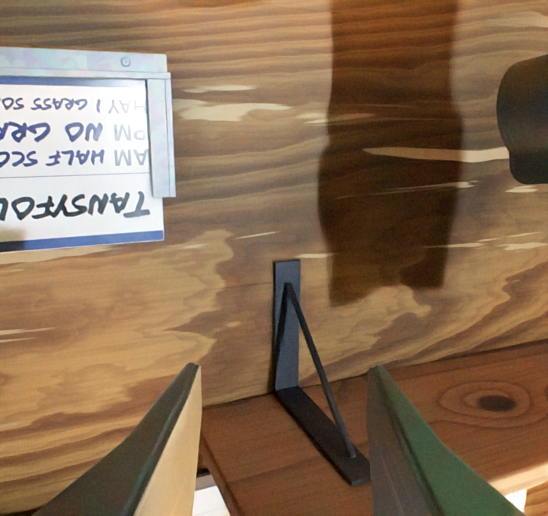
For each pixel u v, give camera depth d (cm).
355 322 50.8
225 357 46.4
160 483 8.1
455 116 49.7
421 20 46.0
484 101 50.5
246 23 40.5
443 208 51.6
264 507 34.7
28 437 41.5
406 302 52.6
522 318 59.3
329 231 47.4
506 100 29.9
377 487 10.0
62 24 35.9
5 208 33.0
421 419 9.0
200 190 42.1
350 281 49.5
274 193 44.6
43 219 34.0
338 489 36.4
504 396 48.6
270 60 41.8
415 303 53.1
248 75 41.4
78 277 40.1
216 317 45.2
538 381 51.3
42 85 32.2
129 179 35.4
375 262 50.1
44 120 32.7
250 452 40.3
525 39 50.6
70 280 40.0
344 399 47.9
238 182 43.1
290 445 41.2
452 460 8.0
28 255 38.4
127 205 35.7
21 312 39.2
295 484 36.9
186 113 40.3
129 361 43.2
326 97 44.3
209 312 44.8
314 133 44.7
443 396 48.5
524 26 50.2
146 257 41.7
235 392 47.6
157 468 7.9
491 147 52.1
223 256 44.1
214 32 39.7
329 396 40.8
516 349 58.3
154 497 7.8
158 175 35.6
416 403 47.3
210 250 43.6
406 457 8.1
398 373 52.8
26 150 32.7
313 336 49.4
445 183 51.0
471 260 54.5
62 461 43.0
